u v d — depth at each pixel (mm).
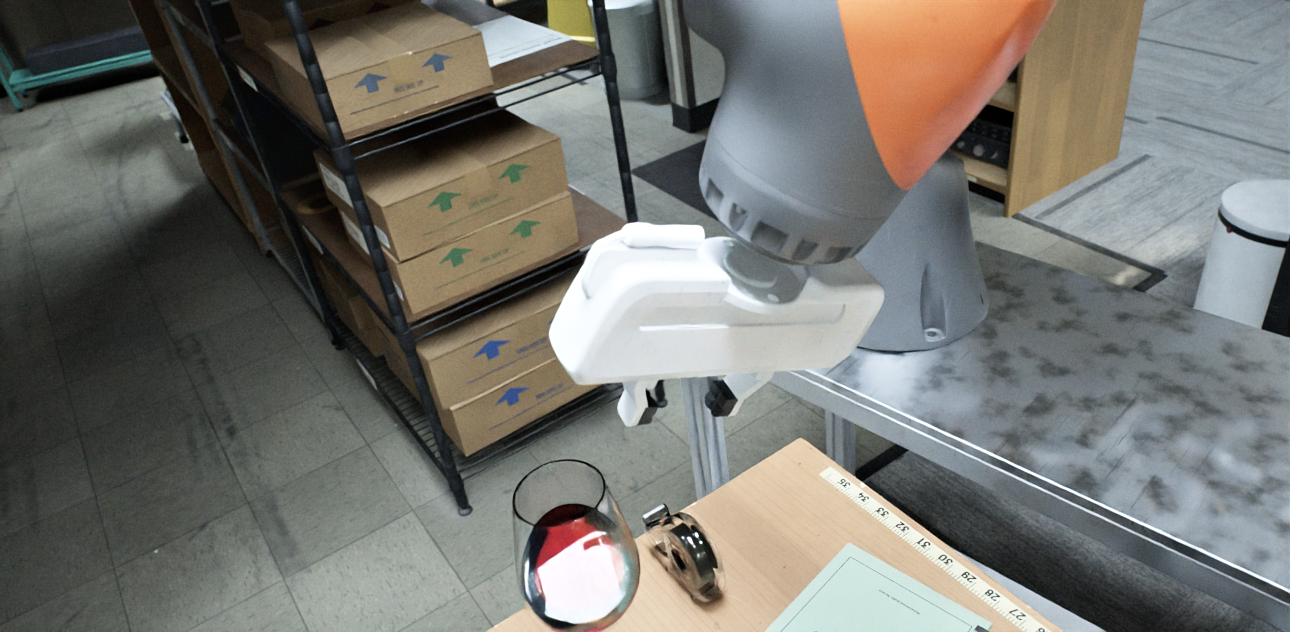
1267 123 3285
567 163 3654
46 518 2280
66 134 4579
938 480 2061
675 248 468
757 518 885
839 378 1114
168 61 3439
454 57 1717
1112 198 2978
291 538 2132
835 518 874
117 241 3520
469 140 1965
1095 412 1019
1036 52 2669
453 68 1724
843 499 893
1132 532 904
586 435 2314
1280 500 892
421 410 2469
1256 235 1993
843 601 787
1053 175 2999
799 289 514
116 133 4512
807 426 2252
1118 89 3014
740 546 859
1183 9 4308
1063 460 966
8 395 2742
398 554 2056
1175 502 904
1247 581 835
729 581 827
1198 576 873
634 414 536
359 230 1993
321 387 2604
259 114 2607
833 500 893
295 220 2379
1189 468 938
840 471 924
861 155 411
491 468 2252
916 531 850
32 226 3719
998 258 1290
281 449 2399
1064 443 985
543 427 2174
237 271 3219
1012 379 1079
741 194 442
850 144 407
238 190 3169
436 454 2317
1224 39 3959
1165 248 2712
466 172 1826
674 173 3471
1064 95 2845
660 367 501
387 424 2436
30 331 3036
